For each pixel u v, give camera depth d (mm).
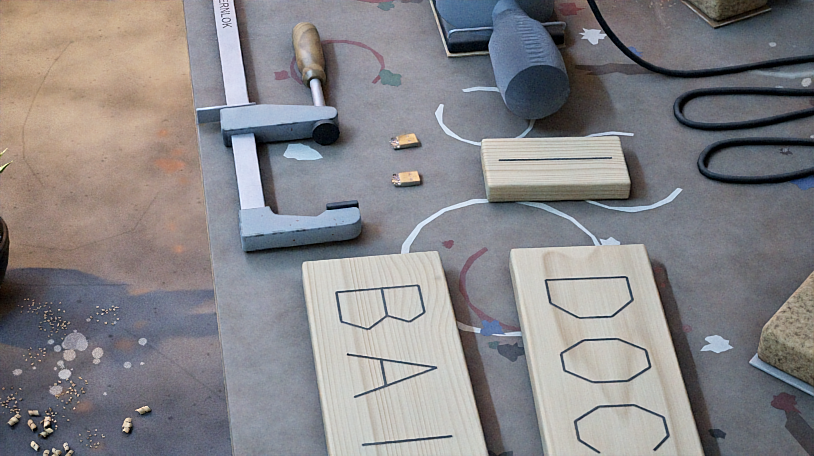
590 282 1161
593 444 1044
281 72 1382
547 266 1173
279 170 1281
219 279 1183
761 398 1102
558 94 1302
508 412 1089
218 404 2267
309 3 1465
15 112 2774
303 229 1198
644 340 1117
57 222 2556
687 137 1323
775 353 1109
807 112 1346
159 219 2566
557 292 1153
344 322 1125
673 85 1378
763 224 1242
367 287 1153
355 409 1064
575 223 1238
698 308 1169
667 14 1462
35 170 2654
